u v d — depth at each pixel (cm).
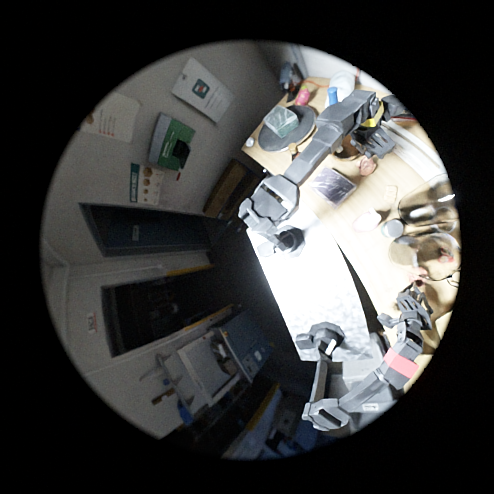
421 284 13.6
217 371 115.9
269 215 19.9
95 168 33.4
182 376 85.5
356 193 29.7
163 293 536.8
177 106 37.3
